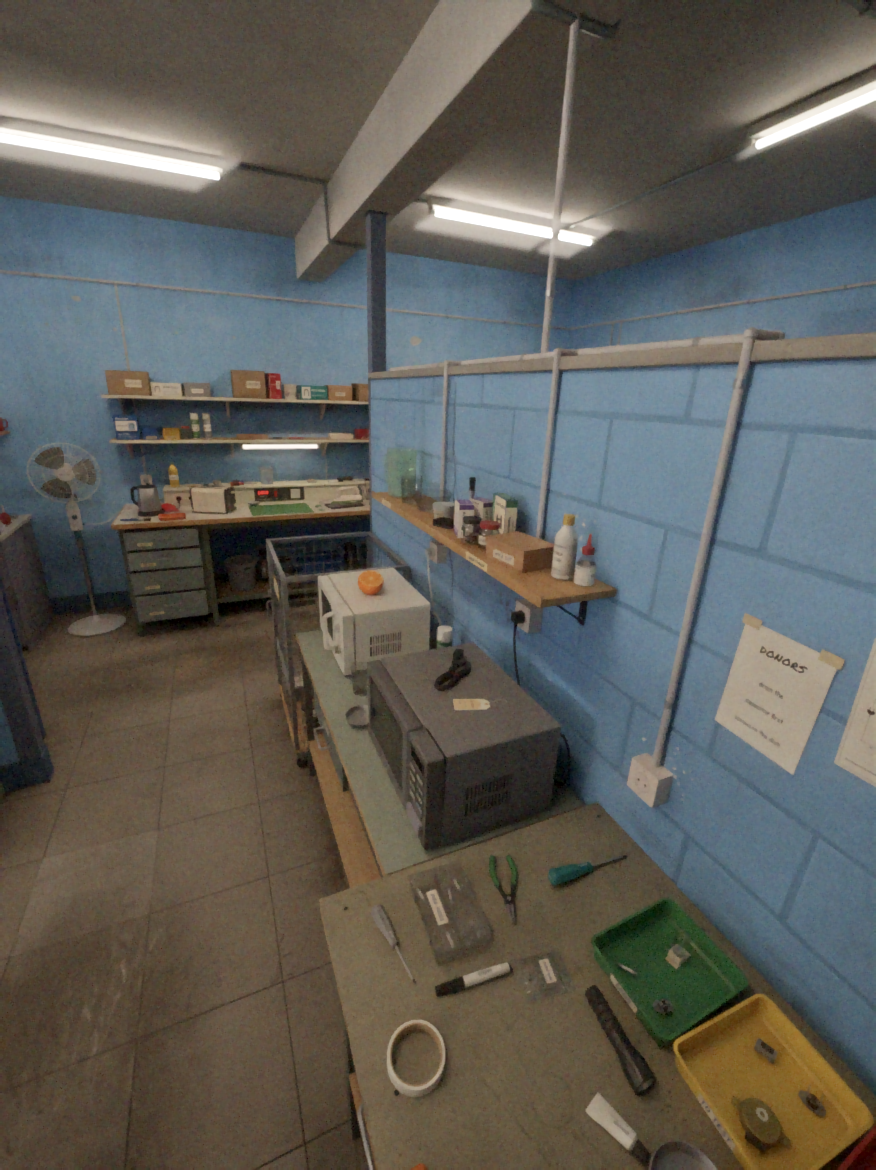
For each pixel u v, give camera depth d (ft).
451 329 14.935
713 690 3.043
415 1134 2.246
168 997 5.005
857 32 4.966
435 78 5.035
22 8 5.053
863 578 2.254
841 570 2.332
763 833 2.838
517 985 2.843
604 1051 2.562
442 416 6.152
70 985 5.067
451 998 2.770
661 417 3.181
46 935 5.522
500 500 4.636
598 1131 2.275
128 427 11.983
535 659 4.819
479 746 3.650
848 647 2.343
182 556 11.905
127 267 11.494
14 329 11.062
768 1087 2.433
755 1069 2.500
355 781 4.484
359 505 13.680
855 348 2.150
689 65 5.589
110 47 5.625
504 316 15.453
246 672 10.836
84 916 5.740
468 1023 2.660
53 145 7.515
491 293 15.060
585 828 3.914
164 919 5.746
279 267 12.687
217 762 8.204
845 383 2.237
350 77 6.050
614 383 3.509
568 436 4.025
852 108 5.768
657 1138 2.258
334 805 6.548
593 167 8.173
